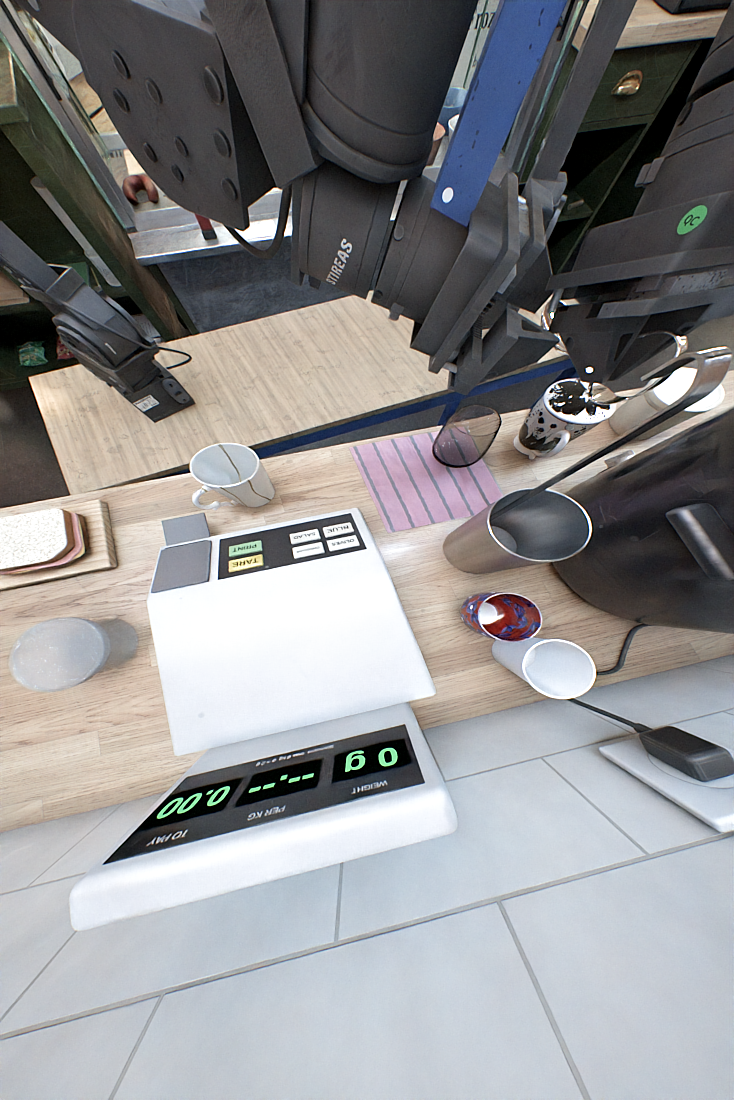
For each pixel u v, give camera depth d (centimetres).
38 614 39.0
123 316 35.6
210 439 49.9
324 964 14.4
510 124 10.5
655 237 12.7
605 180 115.7
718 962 11.7
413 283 15.2
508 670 37.0
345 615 31.3
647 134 128.1
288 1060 11.6
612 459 39.3
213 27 9.4
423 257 14.2
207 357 54.4
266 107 10.2
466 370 17.3
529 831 19.1
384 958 14.2
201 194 14.0
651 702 30.7
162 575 33.6
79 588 39.9
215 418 51.0
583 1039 10.6
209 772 23.3
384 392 52.3
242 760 24.3
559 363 56.7
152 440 49.9
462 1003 12.1
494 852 18.2
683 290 13.5
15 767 34.4
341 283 16.0
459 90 101.3
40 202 100.2
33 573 38.8
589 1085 9.7
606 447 17.4
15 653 37.7
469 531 30.9
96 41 10.6
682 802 18.1
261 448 51.6
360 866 19.2
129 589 39.8
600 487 31.6
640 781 21.1
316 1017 12.6
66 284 30.9
